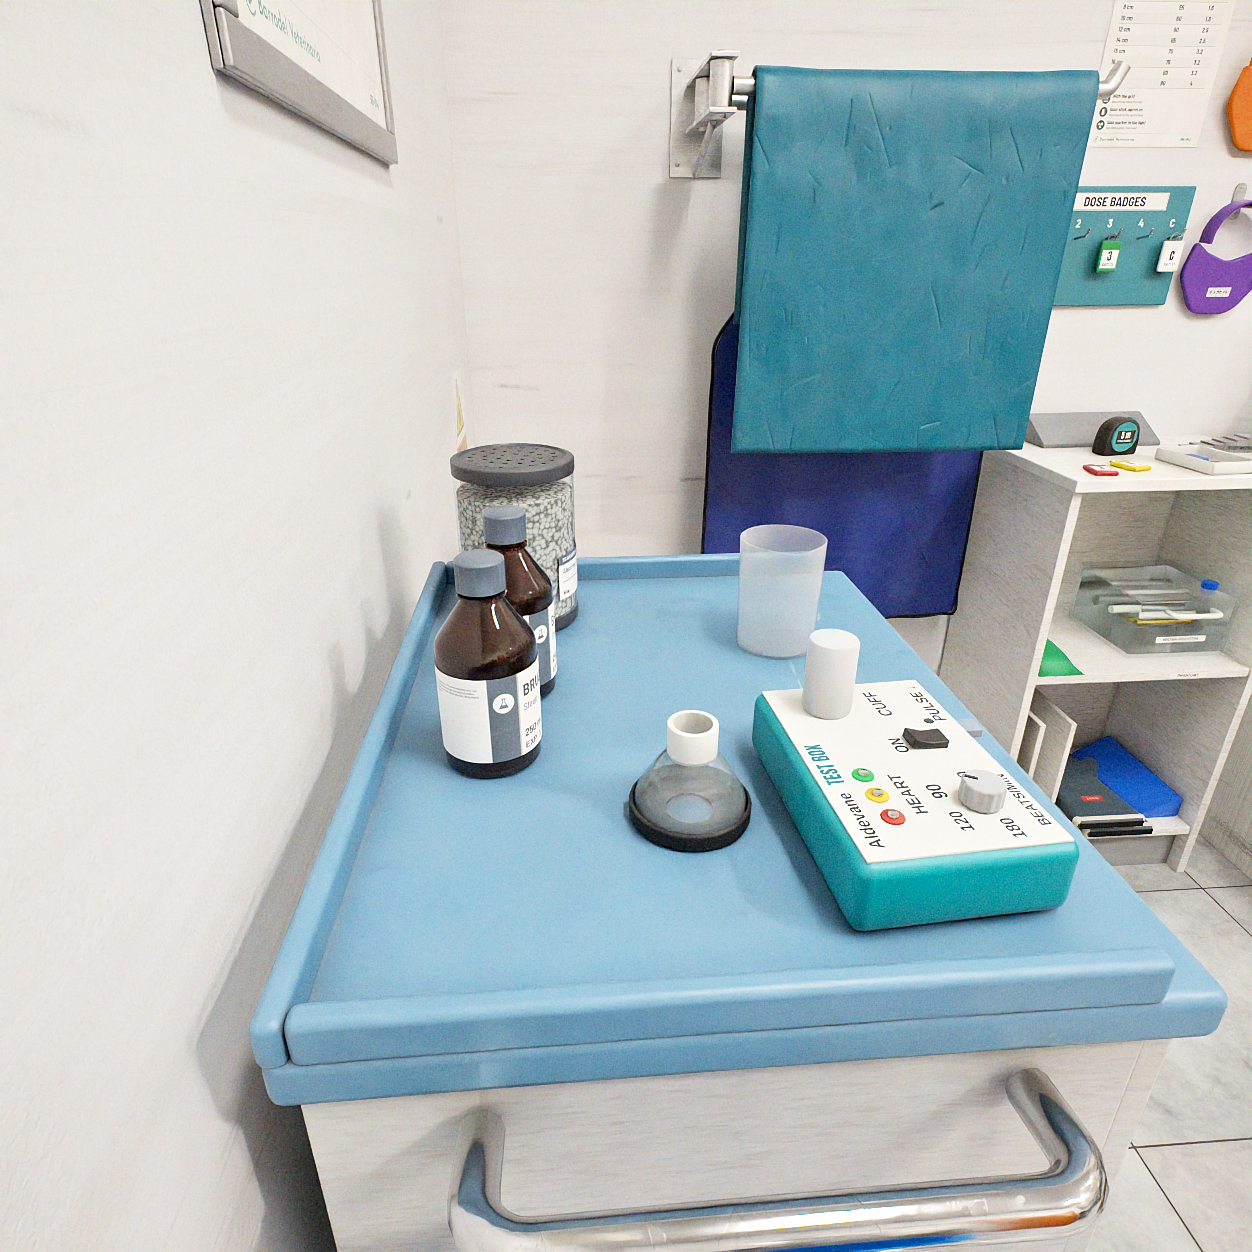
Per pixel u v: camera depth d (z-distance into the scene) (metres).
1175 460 1.414
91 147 0.292
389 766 0.520
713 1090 0.377
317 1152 0.371
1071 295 1.518
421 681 0.624
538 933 0.393
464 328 1.438
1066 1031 0.361
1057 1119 0.356
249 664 0.418
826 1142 0.401
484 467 0.636
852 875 0.378
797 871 0.432
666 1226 0.311
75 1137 0.264
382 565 0.728
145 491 0.320
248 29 0.420
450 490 1.186
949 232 1.241
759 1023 0.343
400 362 0.844
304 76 0.513
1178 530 1.696
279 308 0.482
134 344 0.316
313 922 0.372
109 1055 0.284
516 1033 0.333
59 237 0.271
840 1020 0.346
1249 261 1.505
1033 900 0.393
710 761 0.448
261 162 0.461
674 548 1.677
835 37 1.324
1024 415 1.374
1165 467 1.404
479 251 1.412
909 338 1.303
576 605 0.726
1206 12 1.354
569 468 0.664
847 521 1.546
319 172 0.575
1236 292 1.533
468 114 1.325
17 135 0.252
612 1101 0.374
